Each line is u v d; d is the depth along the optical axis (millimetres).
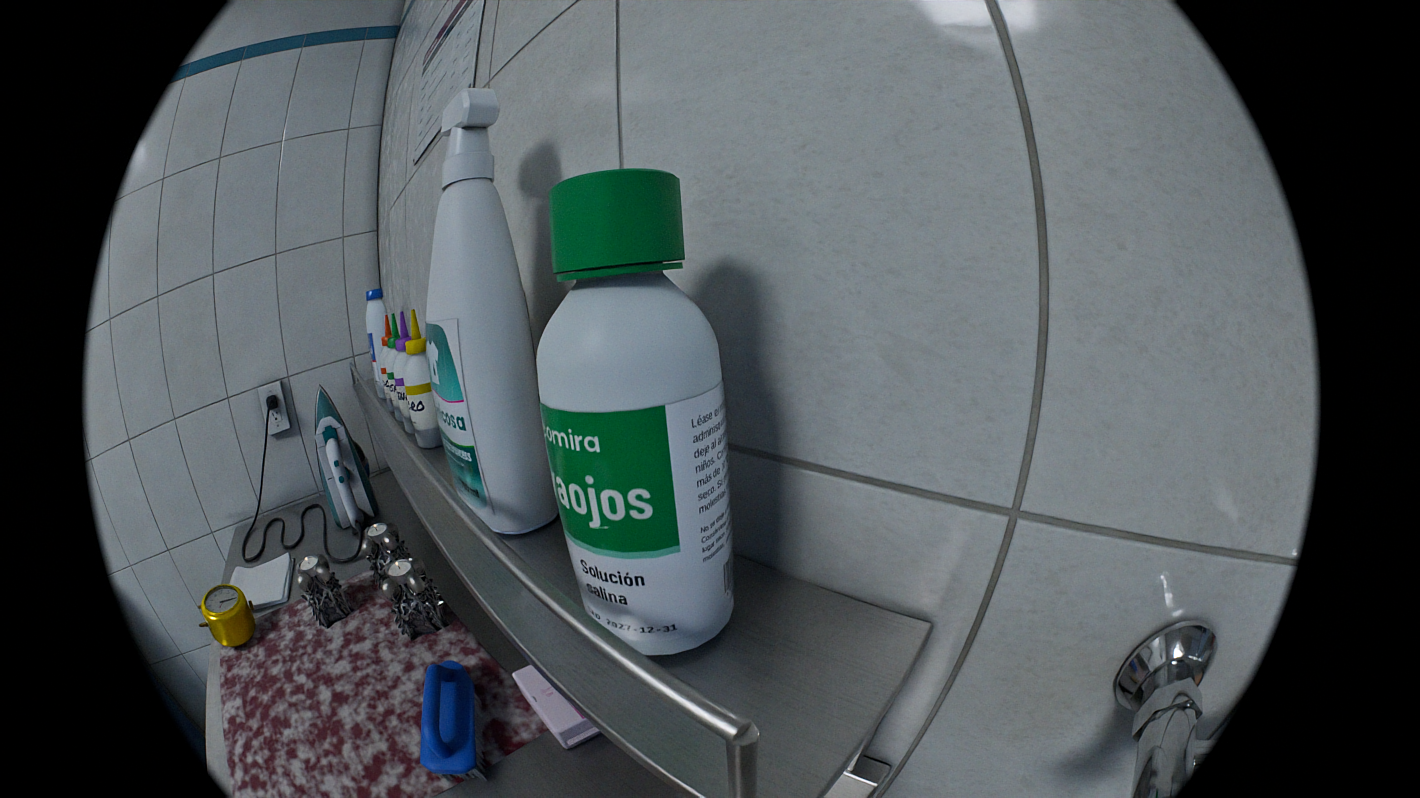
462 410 230
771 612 186
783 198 166
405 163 560
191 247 404
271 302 639
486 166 220
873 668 144
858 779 187
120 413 258
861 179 142
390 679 341
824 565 199
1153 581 87
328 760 194
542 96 255
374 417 533
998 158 105
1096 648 105
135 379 303
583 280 140
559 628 179
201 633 407
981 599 146
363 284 835
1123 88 59
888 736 192
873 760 199
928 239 133
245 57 316
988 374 131
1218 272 55
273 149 524
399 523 693
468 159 210
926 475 156
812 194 157
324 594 400
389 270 747
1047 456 120
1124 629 95
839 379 172
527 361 245
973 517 144
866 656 151
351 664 342
